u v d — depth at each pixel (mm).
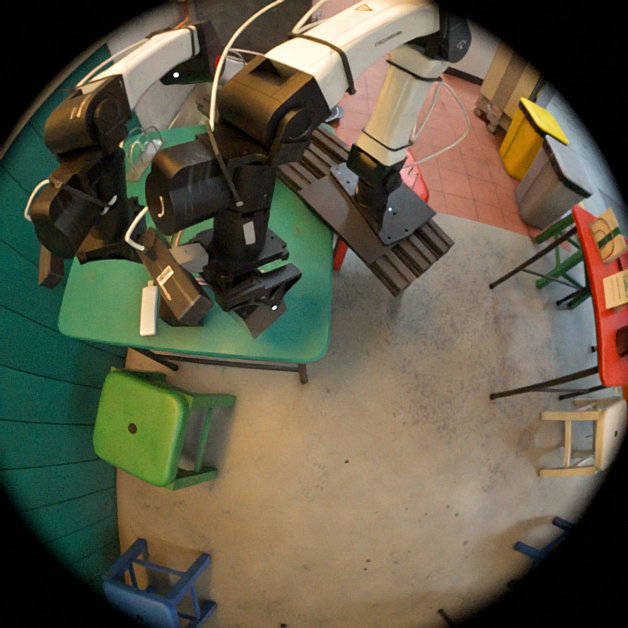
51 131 170
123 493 1083
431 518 1063
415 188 959
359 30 165
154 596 608
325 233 602
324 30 171
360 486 1118
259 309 396
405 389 1224
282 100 183
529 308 1320
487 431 1163
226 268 305
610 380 507
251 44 1283
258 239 312
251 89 191
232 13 1026
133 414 764
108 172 236
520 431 1153
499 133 1708
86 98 163
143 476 711
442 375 1237
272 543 1046
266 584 980
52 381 746
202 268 310
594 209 1571
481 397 1207
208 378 1237
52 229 198
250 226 292
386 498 1100
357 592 961
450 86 1867
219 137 225
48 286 279
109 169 237
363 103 1709
